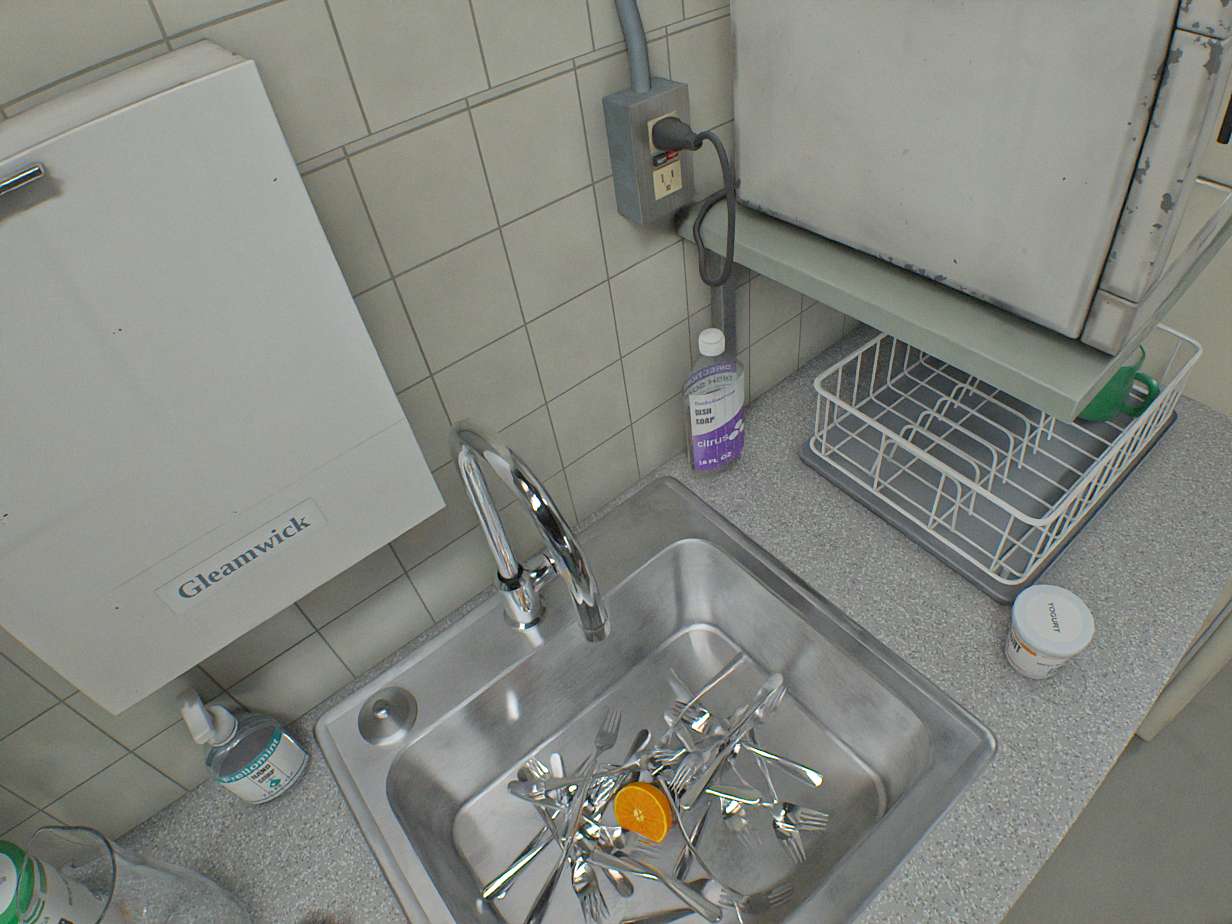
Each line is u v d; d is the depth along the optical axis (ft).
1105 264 1.555
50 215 1.041
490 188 2.003
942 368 3.338
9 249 1.023
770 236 2.316
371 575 2.423
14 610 1.281
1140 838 4.207
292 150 1.618
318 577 1.754
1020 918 4.020
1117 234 1.471
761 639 2.919
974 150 1.642
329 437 1.585
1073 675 2.273
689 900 2.295
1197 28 1.139
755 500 3.016
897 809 2.054
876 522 2.854
